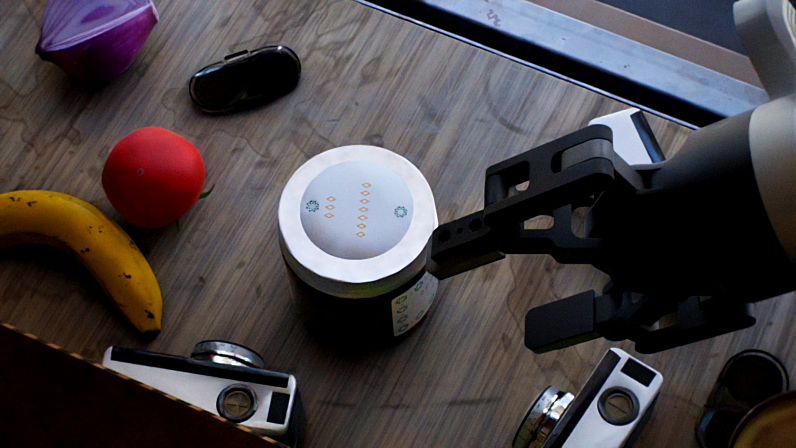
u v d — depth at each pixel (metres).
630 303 0.608
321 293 0.781
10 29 0.967
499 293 0.856
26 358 0.395
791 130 0.516
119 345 0.850
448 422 0.818
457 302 0.854
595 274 0.859
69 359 0.392
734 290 0.542
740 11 0.552
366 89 0.931
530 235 0.569
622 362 0.762
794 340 0.833
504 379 0.829
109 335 0.853
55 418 0.394
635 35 0.960
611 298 0.633
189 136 0.919
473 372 0.832
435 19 0.973
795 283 0.536
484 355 0.837
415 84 0.931
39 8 0.975
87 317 0.859
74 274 0.874
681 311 0.627
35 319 0.860
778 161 0.515
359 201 0.785
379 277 0.762
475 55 0.940
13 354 0.396
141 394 0.387
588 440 0.742
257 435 0.381
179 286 0.867
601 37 0.943
